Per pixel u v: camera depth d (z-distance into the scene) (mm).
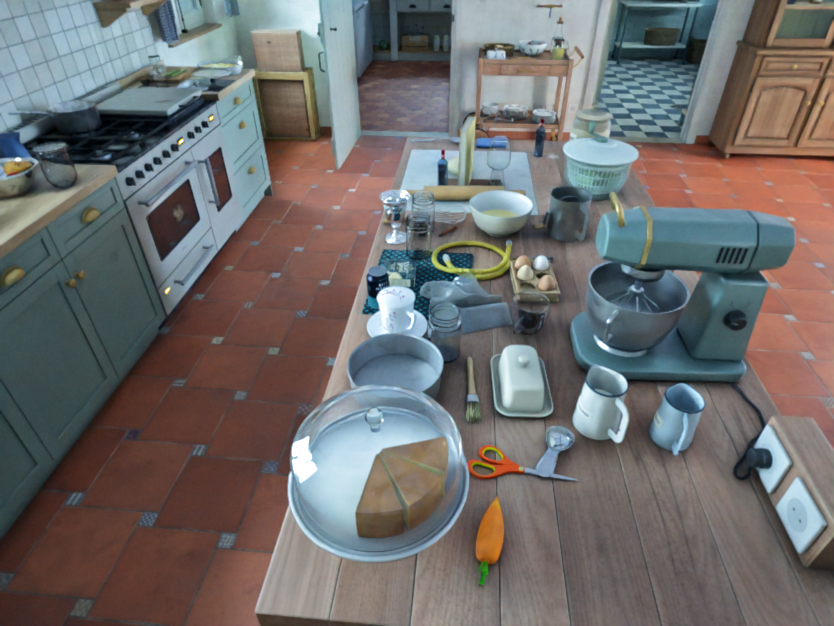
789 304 2953
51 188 2044
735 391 1144
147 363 2596
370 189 4220
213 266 3310
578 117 2133
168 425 2280
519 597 803
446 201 1907
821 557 812
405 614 784
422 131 5337
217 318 2883
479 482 965
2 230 1773
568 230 1644
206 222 3087
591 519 905
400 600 800
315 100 5056
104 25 3027
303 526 786
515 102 4934
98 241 2189
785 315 2873
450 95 4948
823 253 3390
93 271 2180
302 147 4991
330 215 3860
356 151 4897
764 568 836
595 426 1021
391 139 5152
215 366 2577
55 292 1981
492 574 831
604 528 892
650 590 810
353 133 4934
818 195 4081
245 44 4844
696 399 1000
